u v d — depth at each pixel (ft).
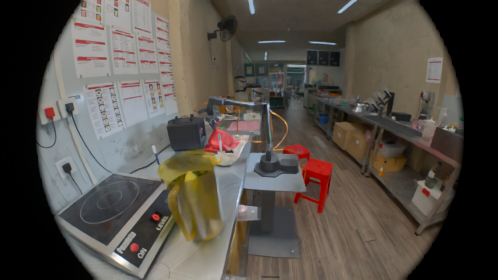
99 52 1.872
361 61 9.261
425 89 4.185
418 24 4.006
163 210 1.368
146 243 1.007
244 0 6.949
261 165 3.027
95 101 1.942
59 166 1.296
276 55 27.341
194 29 5.542
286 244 3.360
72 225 0.847
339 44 16.477
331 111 9.407
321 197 4.142
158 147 3.786
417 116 5.040
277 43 18.162
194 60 5.835
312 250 3.137
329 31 11.470
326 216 4.118
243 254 2.758
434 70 3.587
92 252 0.851
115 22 2.043
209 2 6.789
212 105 2.982
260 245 3.386
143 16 2.738
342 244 3.134
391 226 3.221
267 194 3.239
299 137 10.607
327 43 16.441
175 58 4.224
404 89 5.724
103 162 2.112
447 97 3.385
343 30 11.405
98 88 1.976
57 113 1.259
